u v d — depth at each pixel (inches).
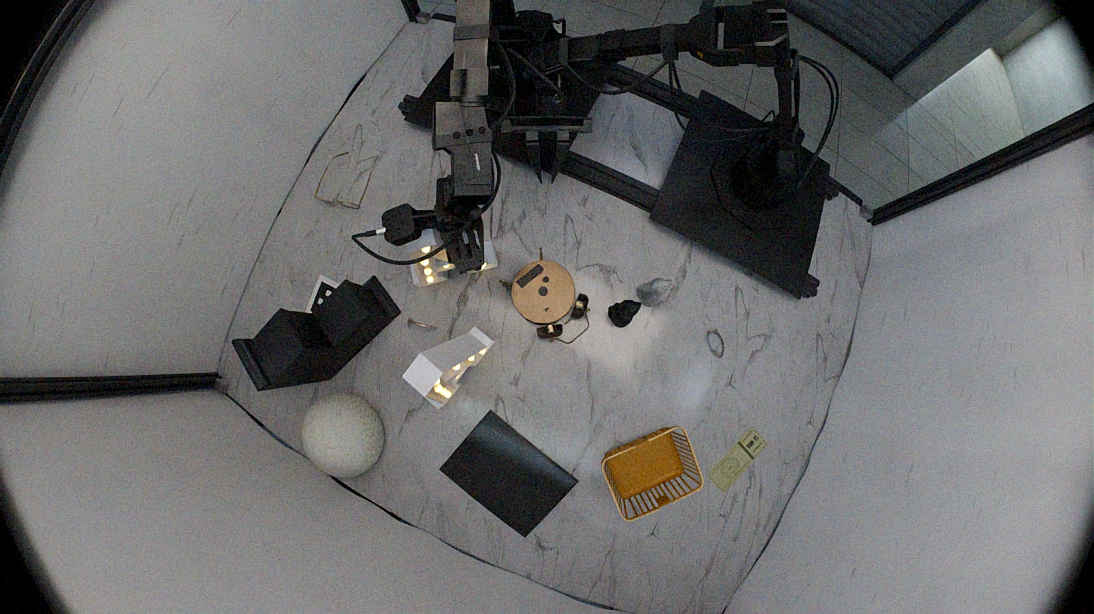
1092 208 6.26
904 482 16.33
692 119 28.29
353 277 28.72
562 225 29.13
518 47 23.84
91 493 8.79
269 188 26.93
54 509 6.04
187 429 19.61
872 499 18.45
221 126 19.02
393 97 30.54
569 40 18.40
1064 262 8.37
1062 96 40.48
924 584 10.94
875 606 13.19
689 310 28.45
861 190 58.89
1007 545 7.40
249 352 19.38
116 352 15.96
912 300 21.66
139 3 8.20
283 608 12.41
